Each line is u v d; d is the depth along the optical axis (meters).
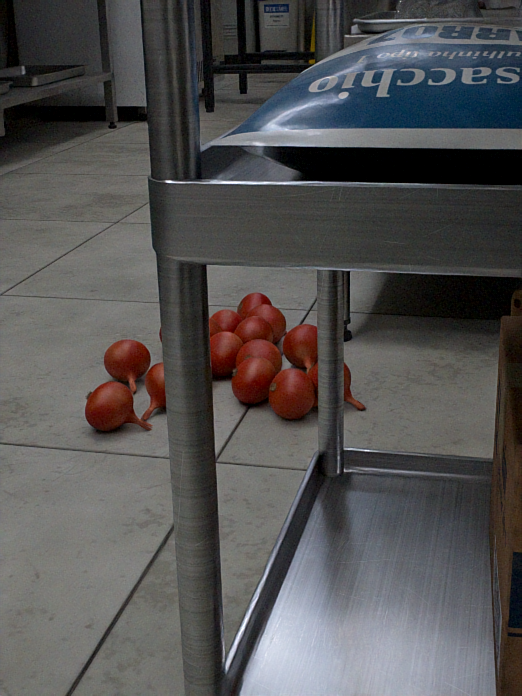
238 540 1.163
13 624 1.023
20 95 3.564
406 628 0.752
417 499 0.935
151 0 0.448
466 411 1.486
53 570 1.115
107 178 3.318
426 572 0.821
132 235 2.568
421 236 0.453
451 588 0.799
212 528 0.542
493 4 6.436
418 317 1.896
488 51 0.553
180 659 0.963
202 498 0.533
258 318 1.684
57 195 3.077
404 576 0.817
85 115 4.896
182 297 0.494
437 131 0.505
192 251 0.482
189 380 0.509
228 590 1.069
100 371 1.679
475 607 0.774
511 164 0.508
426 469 0.976
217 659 0.570
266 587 0.780
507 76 0.521
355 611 0.774
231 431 1.444
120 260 2.342
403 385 1.586
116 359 1.590
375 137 0.509
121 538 1.175
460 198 0.443
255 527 1.190
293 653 0.728
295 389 1.438
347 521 0.901
